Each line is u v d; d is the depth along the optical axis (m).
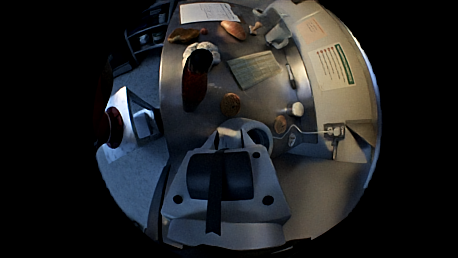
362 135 0.145
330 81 0.348
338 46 0.233
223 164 0.059
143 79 0.897
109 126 0.221
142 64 0.867
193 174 0.054
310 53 0.392
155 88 0.976
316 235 0.075
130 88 0.818
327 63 0.330
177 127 0.299
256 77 0.408
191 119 0.317
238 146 0.236
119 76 0.699
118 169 0.670
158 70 0.978
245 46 0.403
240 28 0.339
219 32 0.356
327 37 0.262
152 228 0.115
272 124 0.442
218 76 0.354
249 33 0.417
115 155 0.282
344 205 0.103
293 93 0.511
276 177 0.064
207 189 0.051
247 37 0.411
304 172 0.359
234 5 0.391
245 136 0.147
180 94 0.304
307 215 0.156
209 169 0.056
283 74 0.487
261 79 0.415
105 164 0.519
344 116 0.317
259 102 0.418
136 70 0.835
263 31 0.458
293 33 0.424
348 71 0.242
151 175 0.911
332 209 0.124
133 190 0.739
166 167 0.636
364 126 0.184
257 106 0.414
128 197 0.652
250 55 0.402
